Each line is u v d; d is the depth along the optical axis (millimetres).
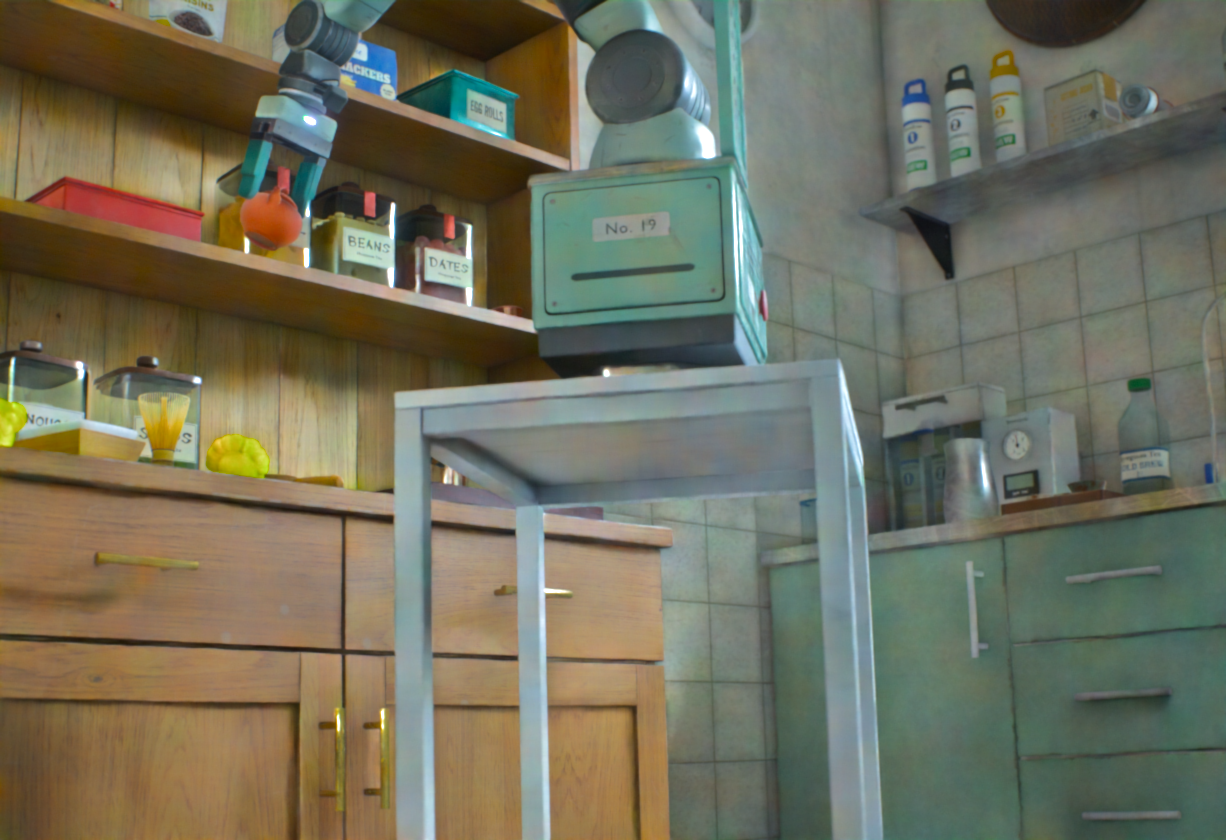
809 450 1645
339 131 2299
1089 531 2558
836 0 3560
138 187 2155
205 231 2226
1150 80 3158
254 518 1787
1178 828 2388
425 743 1340
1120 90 3138
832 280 3361
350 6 1873
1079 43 3275
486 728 2002
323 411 2332
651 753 2203
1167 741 2419
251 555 1777
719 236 1466
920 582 2787
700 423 1495
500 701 2016
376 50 2329
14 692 1547
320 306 2205
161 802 1656
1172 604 2439
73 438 1671
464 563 2006
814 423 1320
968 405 3144
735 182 1496
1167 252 3085
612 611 2189
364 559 1892
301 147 1916
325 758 1808
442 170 2469
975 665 2686
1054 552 2601
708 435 1552
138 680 1650
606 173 1498
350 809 1822
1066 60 3307
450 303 2265
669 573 2847
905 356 3521
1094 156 3085
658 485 1774
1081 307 3213
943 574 2754
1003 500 3062
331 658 1836
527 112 2585
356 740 1844
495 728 2013
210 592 1731
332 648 1840
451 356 2502
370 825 1839
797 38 3420
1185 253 3057
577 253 1490
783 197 3290
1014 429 3047
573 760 2103
